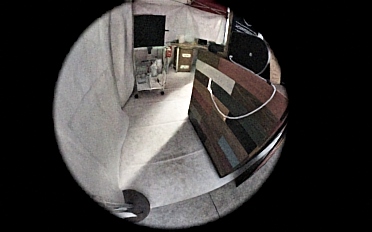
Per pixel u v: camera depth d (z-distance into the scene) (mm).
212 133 762
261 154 817
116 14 677
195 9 2008
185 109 1367
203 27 2448
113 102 909
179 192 611
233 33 419
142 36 1014
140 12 1813
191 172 744
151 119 1192
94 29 407
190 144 961
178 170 757
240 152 480
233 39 438
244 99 440
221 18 2257
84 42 334
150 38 1057
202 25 2399
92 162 326
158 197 573
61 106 229
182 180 690
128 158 803
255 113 380
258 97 354
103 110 656
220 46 618
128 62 1230
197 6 1962
